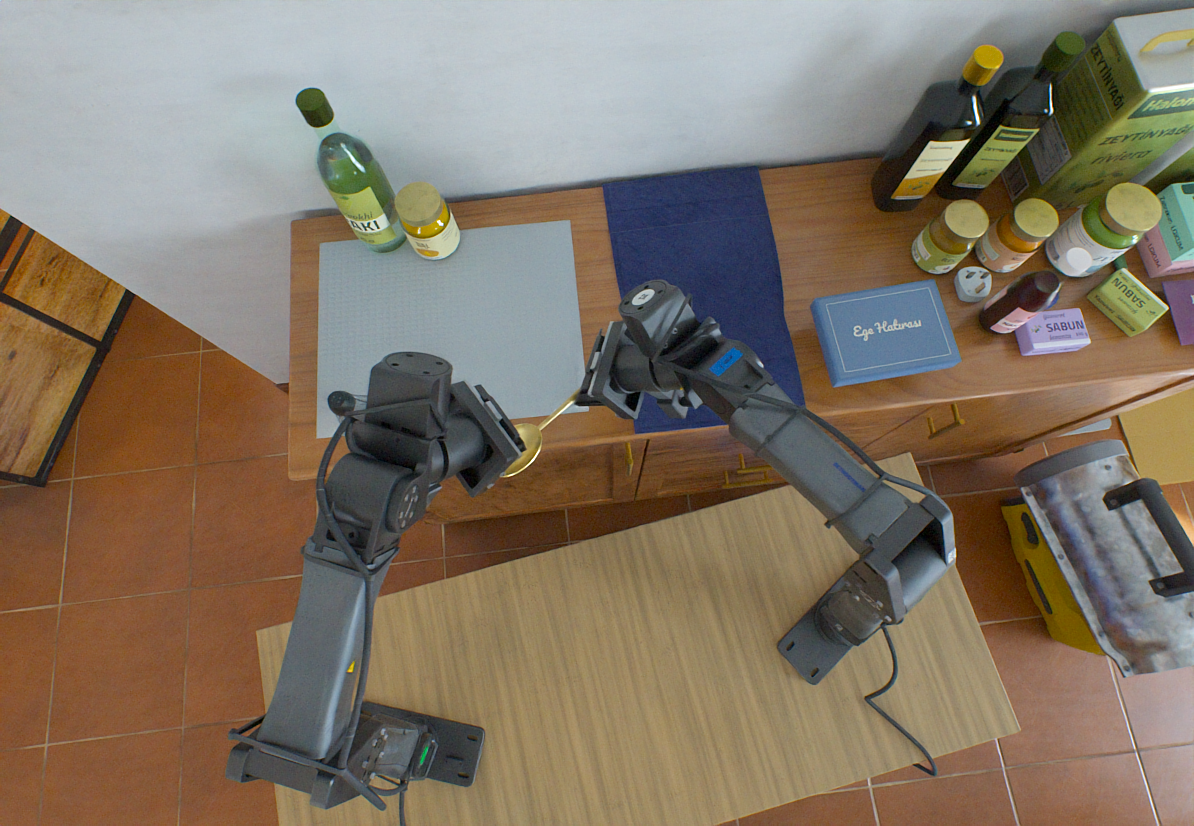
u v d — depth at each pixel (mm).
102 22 732
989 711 965
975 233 958
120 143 907
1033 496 1600
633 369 775
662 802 934
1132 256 1068
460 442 649
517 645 991
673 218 1085
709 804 934
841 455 627
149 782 1630
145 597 1748
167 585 1756
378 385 569
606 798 936
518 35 816
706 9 812
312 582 530
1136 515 1463
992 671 980
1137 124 883
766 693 972
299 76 835
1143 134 908
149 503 1815
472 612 1004
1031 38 925
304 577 533
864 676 978
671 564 1022
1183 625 1370
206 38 767
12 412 1859
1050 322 1002
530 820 929
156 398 1895
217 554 1778
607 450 1139
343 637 531
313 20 762
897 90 994
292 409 1003
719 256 1066
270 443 1859
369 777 620
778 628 997
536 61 858
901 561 633
